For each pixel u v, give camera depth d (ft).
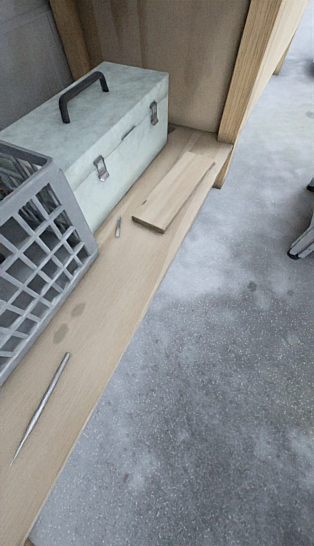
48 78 2.235
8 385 1.124
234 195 2.580
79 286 1.400
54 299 1.262
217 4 1.582
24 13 1.892
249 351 1.689
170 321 1.837
